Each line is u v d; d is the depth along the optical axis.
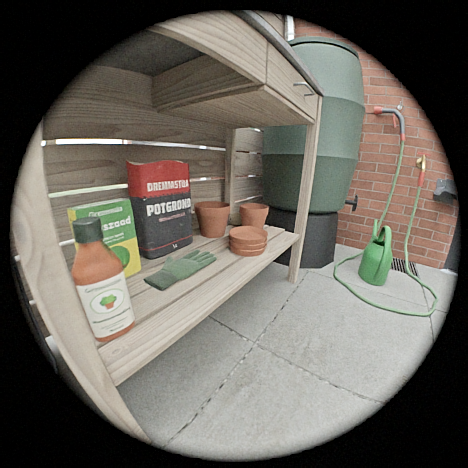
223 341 0.642
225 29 0.268
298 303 0.833
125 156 0.635
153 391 0.468
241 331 0.685
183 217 0.670
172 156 0.788
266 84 0.402
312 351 0.606
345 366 0.547
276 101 0.478
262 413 0.430
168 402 0.445
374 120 1.128
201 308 0.418
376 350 0.593
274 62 0.399
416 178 1.078
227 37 0.277
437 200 1.027
